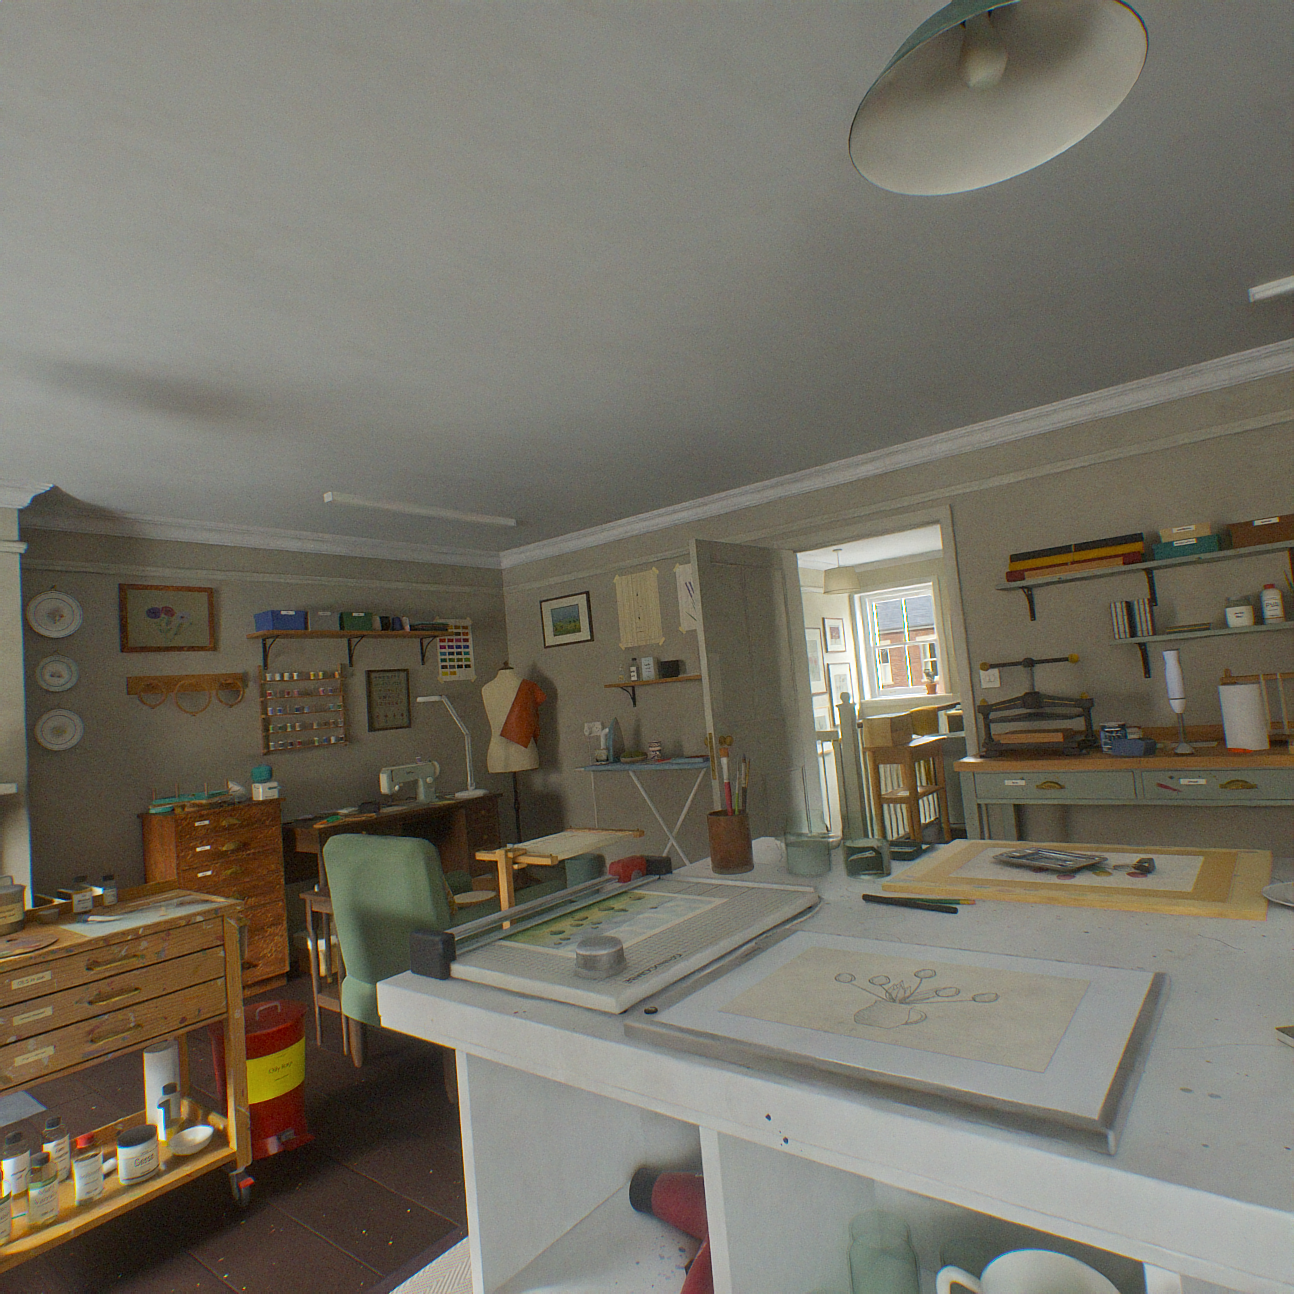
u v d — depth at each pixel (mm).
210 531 4328
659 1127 1129
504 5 1303
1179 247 2293
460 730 5522
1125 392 3435
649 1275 928
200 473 3486
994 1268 670
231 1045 2193
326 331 2332
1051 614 3682
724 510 4751
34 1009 1872
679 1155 1108
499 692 5357
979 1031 700
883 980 838
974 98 1127
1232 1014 732
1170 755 2914
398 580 5275
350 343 2420
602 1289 912
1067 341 2905
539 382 2843
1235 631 3106
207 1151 2181
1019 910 1099
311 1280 1856
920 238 2123
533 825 5779
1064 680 3648
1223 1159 527
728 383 3013
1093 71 1035
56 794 3700
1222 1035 694
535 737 5481
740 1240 727
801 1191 814
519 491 4252
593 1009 885
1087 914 1054
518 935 1120
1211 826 3308
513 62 1421
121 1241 2065
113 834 3857
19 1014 1850
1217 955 874
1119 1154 543
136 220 1756
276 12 1277
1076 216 2084
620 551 5276
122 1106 2837
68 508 3785
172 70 1369
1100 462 3552
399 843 2712
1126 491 3498
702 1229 948
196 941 2158
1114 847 1355
